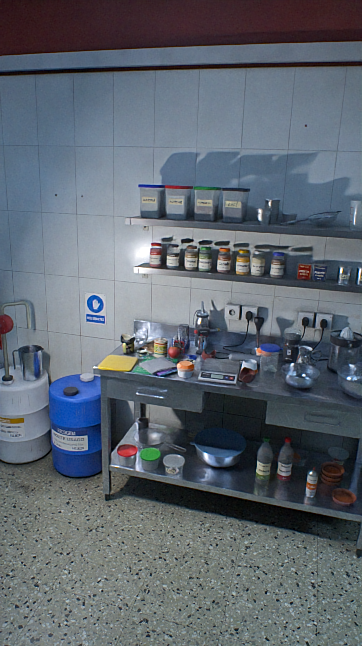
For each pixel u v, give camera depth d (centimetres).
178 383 229.9
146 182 267.2
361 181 236.1
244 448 261.1
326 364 255.4
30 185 287.9
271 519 259.6
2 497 269.1
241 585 215.7
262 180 249.4
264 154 245.3
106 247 285.6
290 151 241.4
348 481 254.8
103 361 246.2
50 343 317.1
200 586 214.5
